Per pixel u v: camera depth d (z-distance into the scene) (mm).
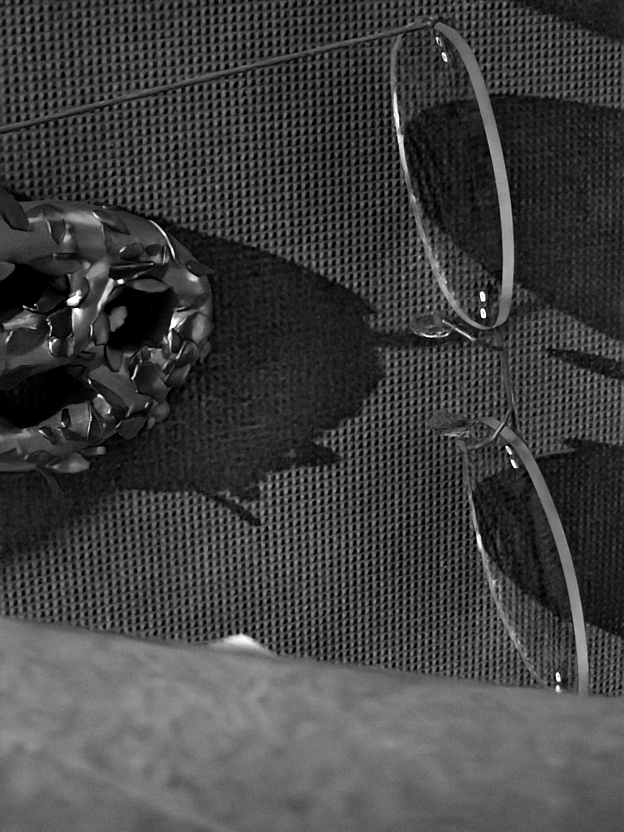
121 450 332
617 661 391
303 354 341
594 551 380
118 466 333
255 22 319
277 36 321
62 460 319
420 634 369
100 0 307
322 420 346
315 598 357
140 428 323
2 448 314
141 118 316
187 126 319
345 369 345
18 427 317
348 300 341
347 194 335
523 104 344
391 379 350
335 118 330
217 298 331
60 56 307
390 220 340
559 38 343
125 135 316
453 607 370
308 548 353
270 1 319
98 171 315
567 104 348
